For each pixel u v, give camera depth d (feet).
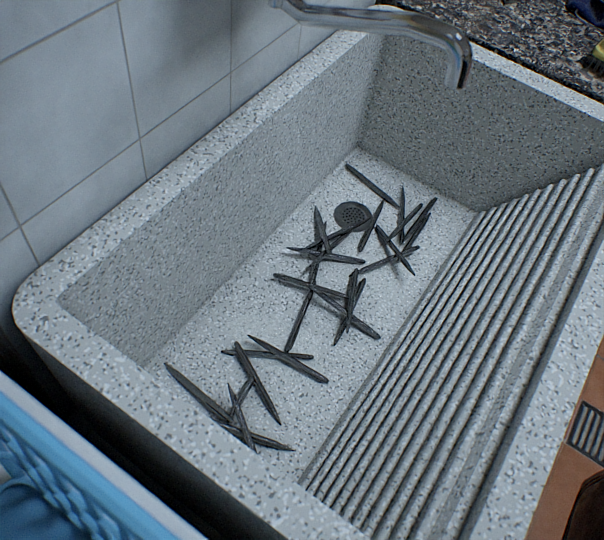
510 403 1.819
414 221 3.267
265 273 2.935
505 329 2.113
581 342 1.868
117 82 1.648
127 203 1.970
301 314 2.785
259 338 2.717
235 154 2.240
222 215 2.430
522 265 2.459
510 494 1.554
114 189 1.915
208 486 1.604
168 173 2.072
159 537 0.833
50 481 1.180
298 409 2.538
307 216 3.190
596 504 2.546
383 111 3.251
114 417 1.763
